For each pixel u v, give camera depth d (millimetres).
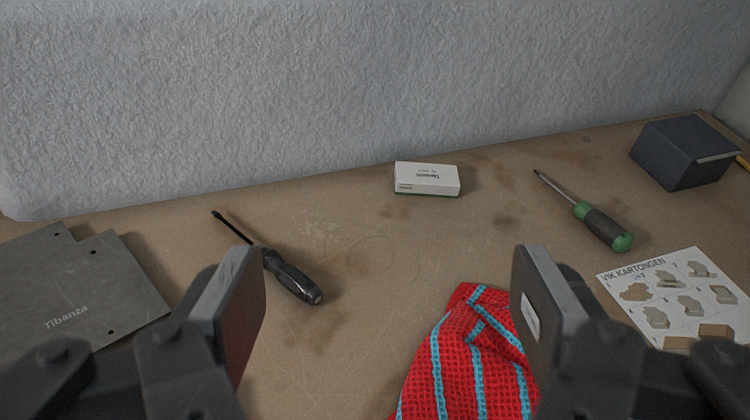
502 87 870
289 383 596
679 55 985
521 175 907
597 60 911
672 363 99
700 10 921
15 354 564
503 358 607
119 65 614
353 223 782
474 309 672
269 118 742
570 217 846
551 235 812
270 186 818
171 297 658
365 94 775
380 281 712
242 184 807
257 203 789
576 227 831
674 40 950
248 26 639
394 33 722
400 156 893
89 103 631
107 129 663
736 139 1067
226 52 651
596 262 782
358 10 678
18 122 616
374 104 795
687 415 94
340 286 699
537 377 120
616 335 97
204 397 78
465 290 704
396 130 848
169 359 94
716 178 944
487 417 579
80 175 693
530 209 848
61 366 93
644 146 945
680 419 94
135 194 746
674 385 94
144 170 724
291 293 682
